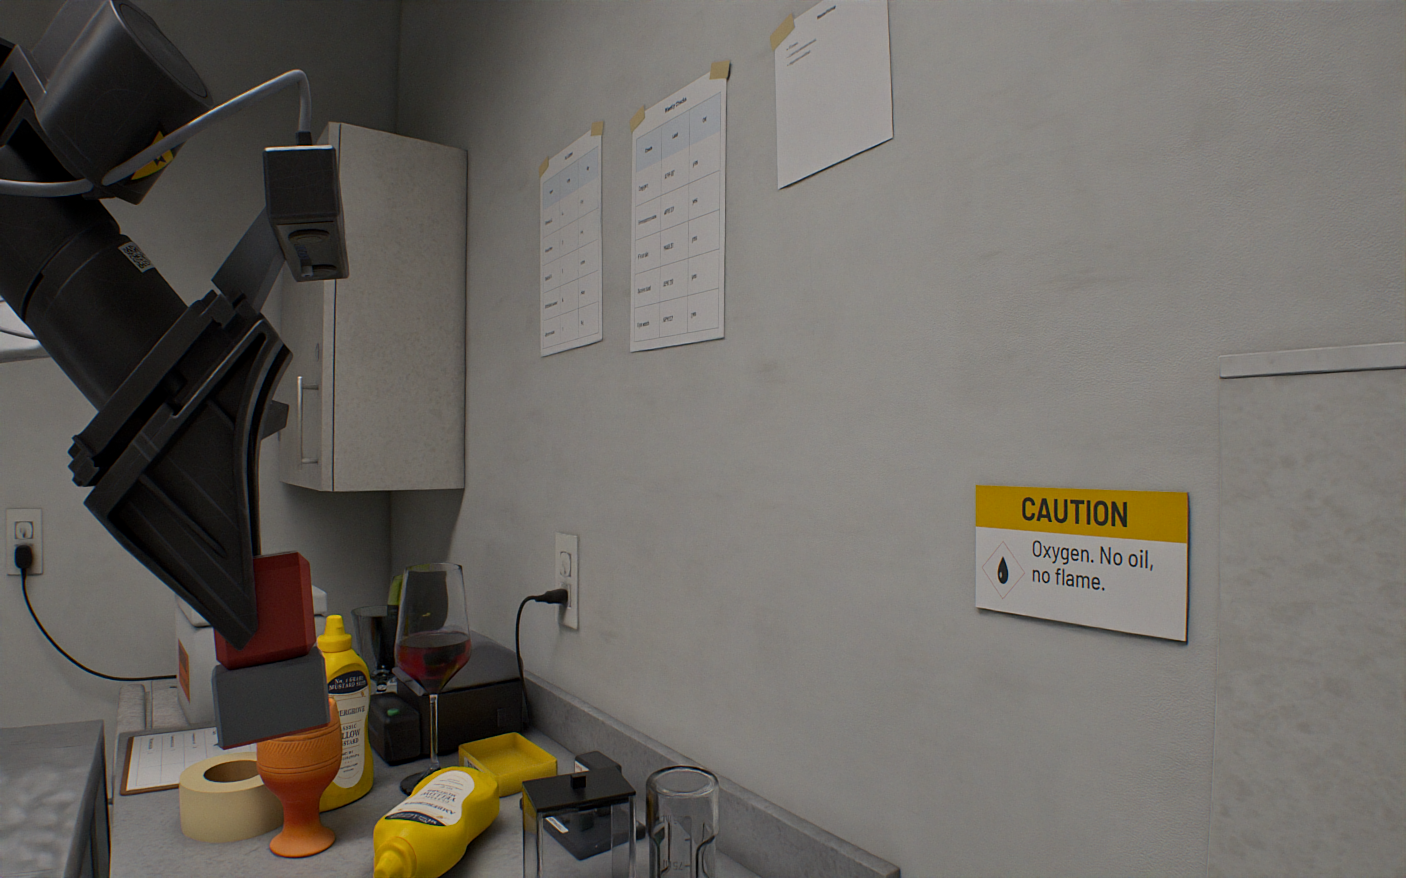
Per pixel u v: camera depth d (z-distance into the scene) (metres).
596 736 1.049
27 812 0.751
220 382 0.327
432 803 0.797
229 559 0.340
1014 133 0.584
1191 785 0.474
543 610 1.233
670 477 0.952
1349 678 0.401
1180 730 0.481
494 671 1.129
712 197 0.886
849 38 0.719
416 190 1.463
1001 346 0.594
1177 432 0.488
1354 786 0.395
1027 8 0.573
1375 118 0.391
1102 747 0.524
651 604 0.983
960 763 0.618
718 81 0.879
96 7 0.304
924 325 0.652
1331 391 0.413
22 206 0.298
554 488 1.206
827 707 0.737
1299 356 0.426
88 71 0.293
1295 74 0.426
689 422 0.921
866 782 0.697
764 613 0.810
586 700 1.117
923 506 0.651
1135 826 0.502
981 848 0.600
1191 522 0.480
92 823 1.020
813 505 0.754
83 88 0.293
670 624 0.948
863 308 0.706
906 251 0.667
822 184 0.749
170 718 1.338
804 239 0.768
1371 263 0.396
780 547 0.792
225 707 0.342
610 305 1.073
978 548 0.604
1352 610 0.401
